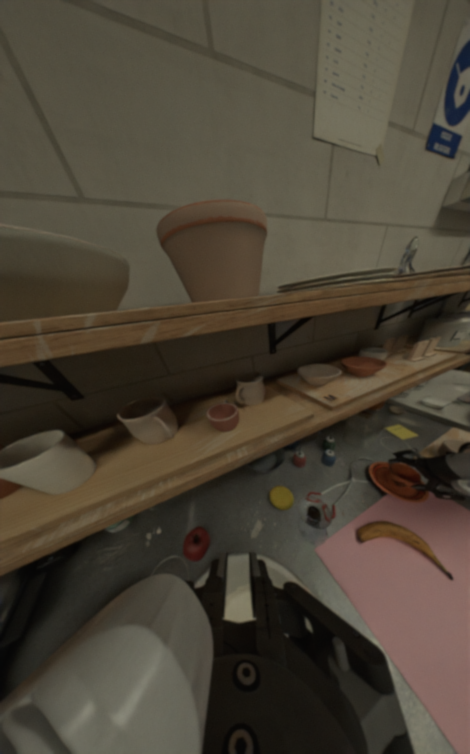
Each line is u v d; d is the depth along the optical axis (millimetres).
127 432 367
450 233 615
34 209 239
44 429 384
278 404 403
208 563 402
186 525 479
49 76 199
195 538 414
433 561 365
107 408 419
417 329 869
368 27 283
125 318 124
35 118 208
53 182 235
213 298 229
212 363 478
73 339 117
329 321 584
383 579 349
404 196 466
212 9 220
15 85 194
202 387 504
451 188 509
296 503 500
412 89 352
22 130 208
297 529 443
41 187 233
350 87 311
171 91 237
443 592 327
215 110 261
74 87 209
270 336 507
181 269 219
